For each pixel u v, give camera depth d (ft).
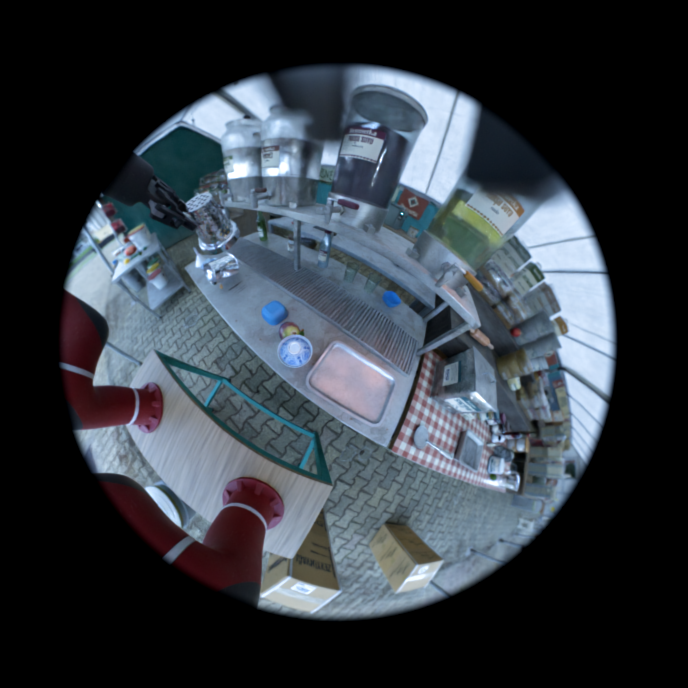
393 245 1.112
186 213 0.322
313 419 3.285
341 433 3.245
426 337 2.474
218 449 0.794
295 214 1.151
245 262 1.857
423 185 3.833
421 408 1.592
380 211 0.978
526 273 1.178
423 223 5.974
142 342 2.366
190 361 2.939
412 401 1.617
